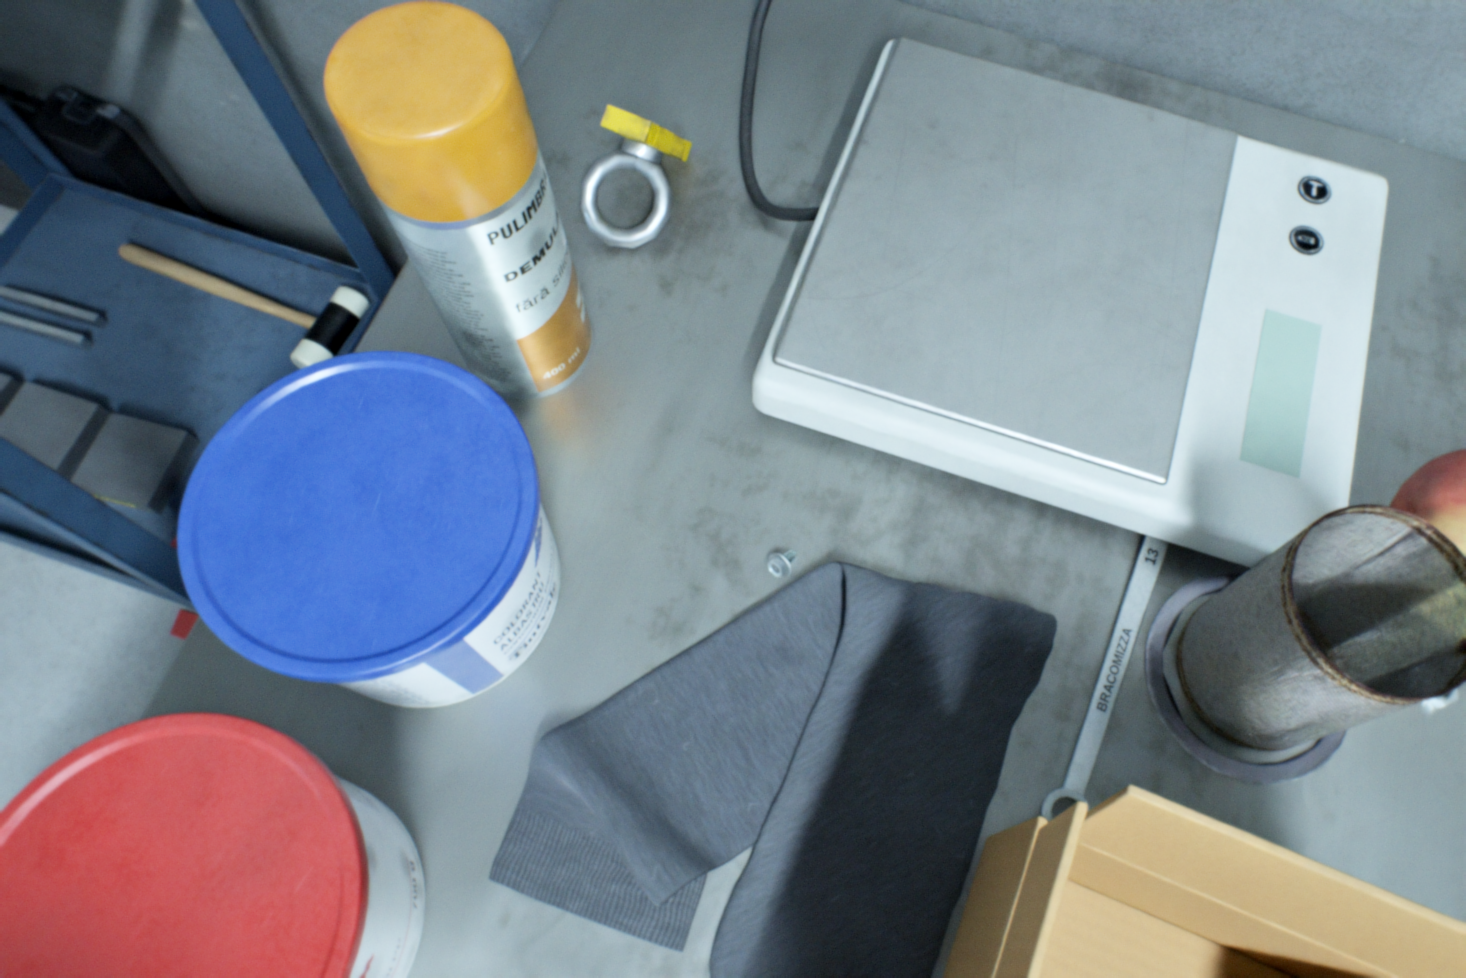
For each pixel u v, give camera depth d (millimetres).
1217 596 491
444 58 387
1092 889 465
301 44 1088
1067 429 503
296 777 371
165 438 1219
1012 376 513
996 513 540
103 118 1304
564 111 629
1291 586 402
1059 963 452
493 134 390
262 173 1359
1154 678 508
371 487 415
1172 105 654
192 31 1129
